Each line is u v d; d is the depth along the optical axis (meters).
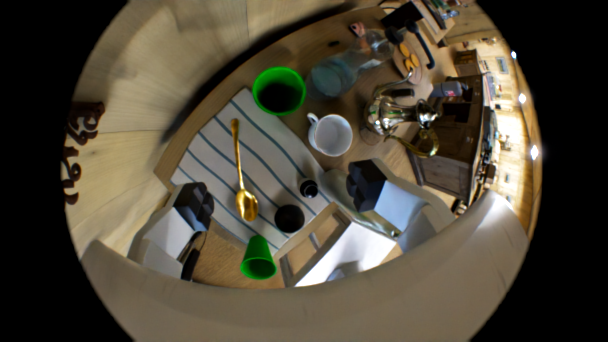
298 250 1.464
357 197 0.060
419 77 0.376
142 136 0.202
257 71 0.282
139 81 0.103
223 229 0.342
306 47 0.291
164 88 0.177
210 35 0.162
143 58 0.079
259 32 0.265
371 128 0.317
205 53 0.199
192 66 0.201
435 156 1.157
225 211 0.333
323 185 0.351
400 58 0.340
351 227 0.466
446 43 1.174
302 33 0.278
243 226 0.353
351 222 0.464
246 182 0.332
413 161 1.548
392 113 0.263
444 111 1.513
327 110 0.342
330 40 0.298
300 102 0.223
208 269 1.258
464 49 1.893
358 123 0.370
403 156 1.560
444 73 1.575
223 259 1.277
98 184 0.089
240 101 0.288
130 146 0.173
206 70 0.256
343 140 0.336
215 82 0.342
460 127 0.995
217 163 0.305
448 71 1.614
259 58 0.274
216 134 0.291
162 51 0.103
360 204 0.058
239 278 1.382
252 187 0.338
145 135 0.212
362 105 0.361
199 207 0.053
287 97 0.286
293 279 0.515
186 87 0.243
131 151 0.184
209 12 0.107
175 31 0.092
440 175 1.245
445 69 1.573
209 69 0.263
